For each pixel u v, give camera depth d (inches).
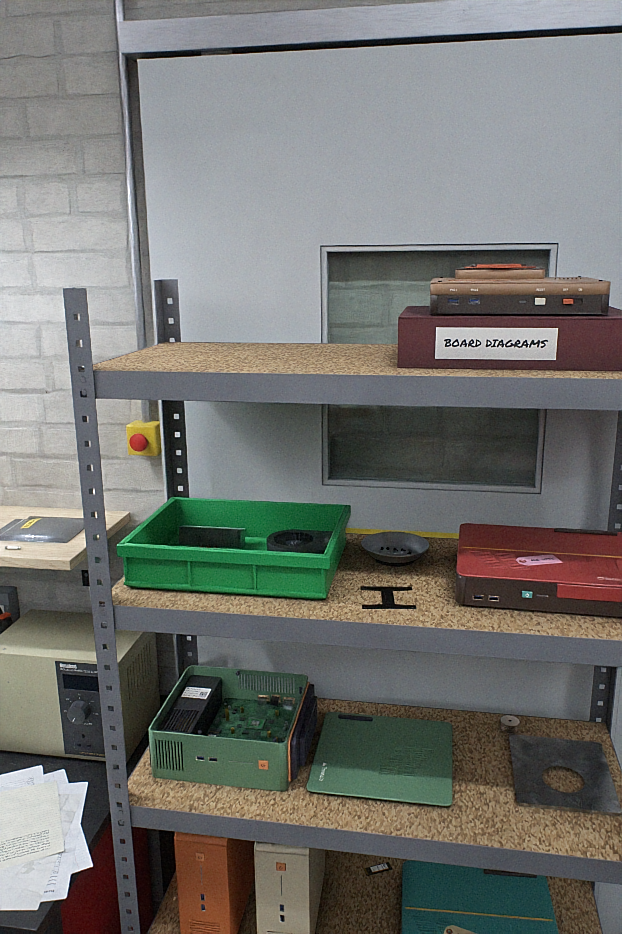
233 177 58.42
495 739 60.13
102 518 47.71
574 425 58.85
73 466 69.95
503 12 52.34
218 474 64.84
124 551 50.95
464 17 52.81
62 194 63.71
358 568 54.80
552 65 52.90
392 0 55.97
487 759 57.76
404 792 53.72
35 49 61.07
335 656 67.37
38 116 62.38
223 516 60.20
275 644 68.08
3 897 50.36
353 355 51.14
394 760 57.01
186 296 61.39
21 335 67.48
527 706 65.50
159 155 58.93
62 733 63.44
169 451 62.17
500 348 44.00
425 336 44.55
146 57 58.42
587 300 43.17
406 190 56.57
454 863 49.97
